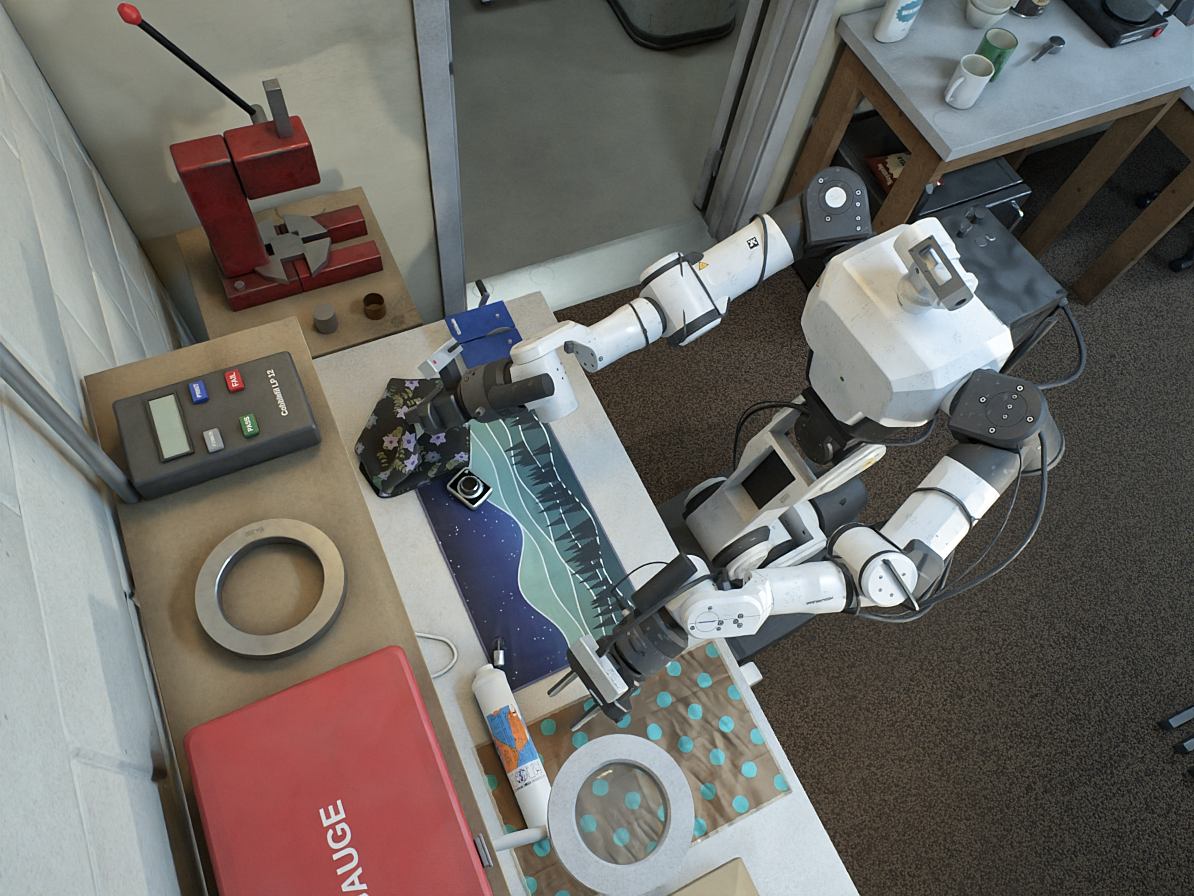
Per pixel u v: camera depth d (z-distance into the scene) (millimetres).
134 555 881
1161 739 2302
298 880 702
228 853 705
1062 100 2131
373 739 757
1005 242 1274
